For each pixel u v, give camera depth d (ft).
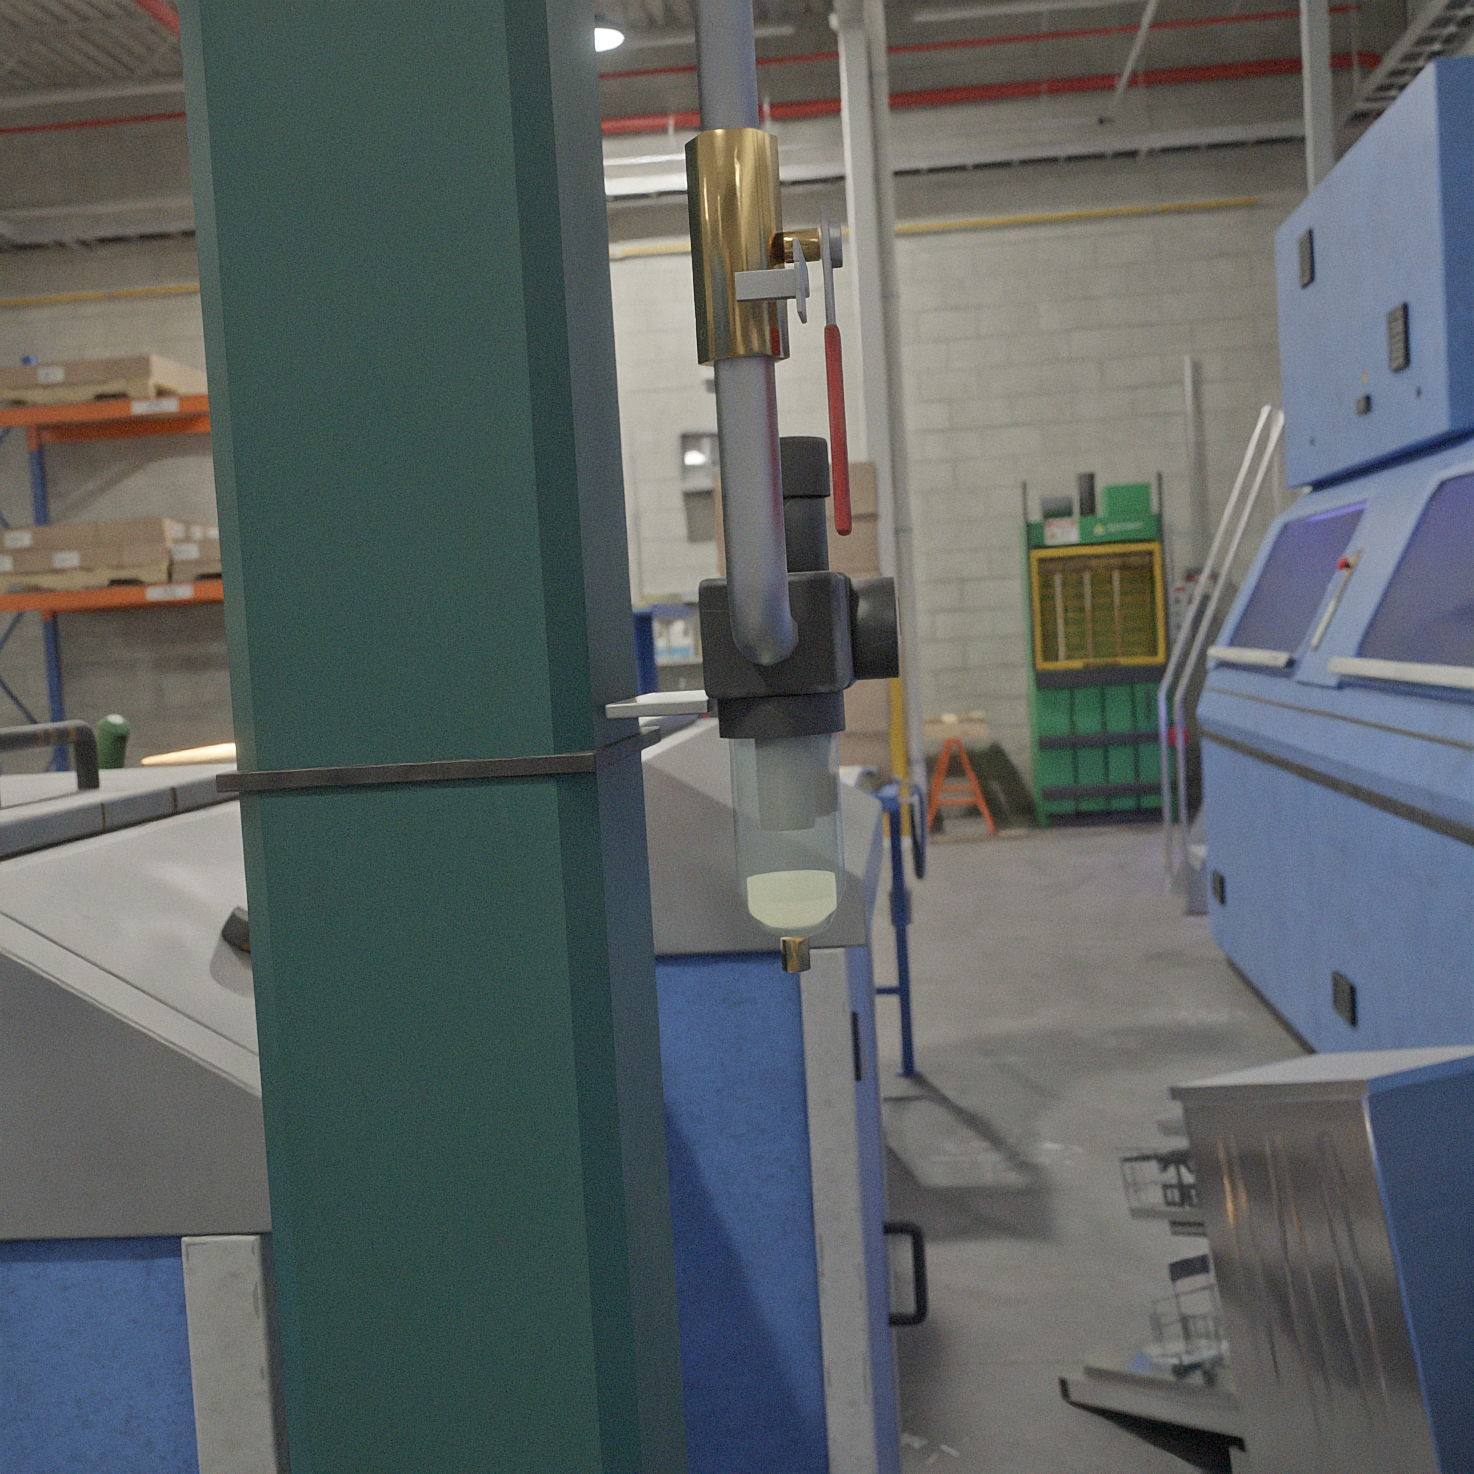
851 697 17.073
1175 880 28.508
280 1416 2.940
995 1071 18.191
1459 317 15.517
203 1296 2.910
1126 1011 20.551
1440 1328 8.191
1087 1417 10.242
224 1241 2.901
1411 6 39.396
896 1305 12.102
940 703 41.664
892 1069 18.530
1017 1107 16.806
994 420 41.162
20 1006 2.908
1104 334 40.817
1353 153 18.274
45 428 42.779
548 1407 2.475
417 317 2.400
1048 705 38.286
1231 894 21.102
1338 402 19.496
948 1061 18.723
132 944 3.190
